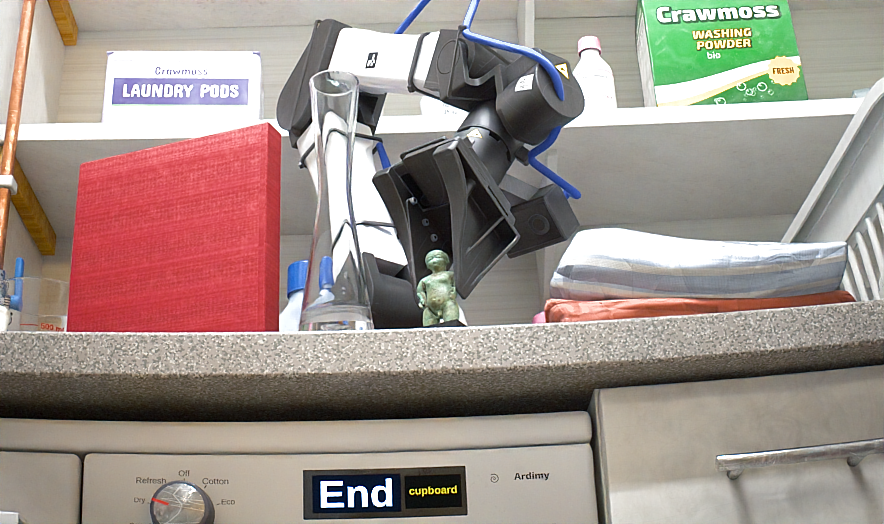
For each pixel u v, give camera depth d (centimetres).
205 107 160.8
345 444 101.8
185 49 191.3
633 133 157.2
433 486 99.8
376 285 125.2
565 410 109.2
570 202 170.8
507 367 100.5
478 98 126.1
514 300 170.8
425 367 100.4
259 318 107.5
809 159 165.0
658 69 168.5
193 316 109.8
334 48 144.7
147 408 105.5
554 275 111.0
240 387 101.5
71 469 99.9
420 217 116.3
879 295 129.4
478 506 99.1
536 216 122.5
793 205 175.4
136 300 112.6
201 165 117.6
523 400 106.4
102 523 97.5
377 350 101.2
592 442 106.0
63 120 184.5
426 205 117.8
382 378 100.6
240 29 193.3
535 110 117.5
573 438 102.4
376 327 125.1
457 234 110.9
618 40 193.0
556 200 122.9
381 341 101.6
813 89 188.6
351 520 98.3
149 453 101.7
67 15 185.3
